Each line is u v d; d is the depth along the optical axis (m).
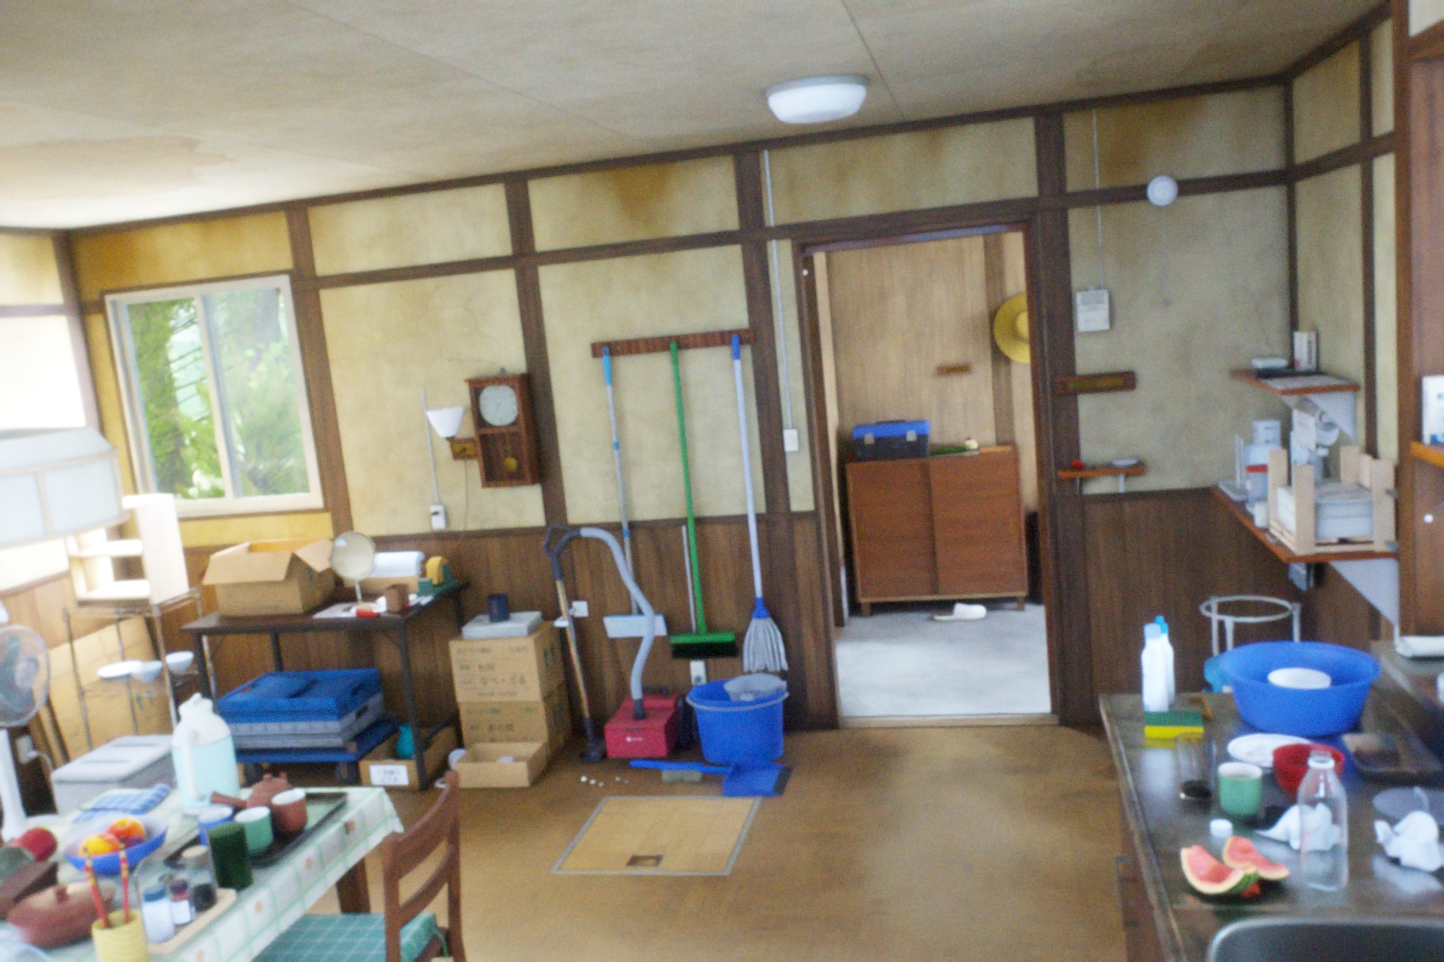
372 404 5.368
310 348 5.379
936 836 4.081
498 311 5.173
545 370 5.168
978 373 6.859
